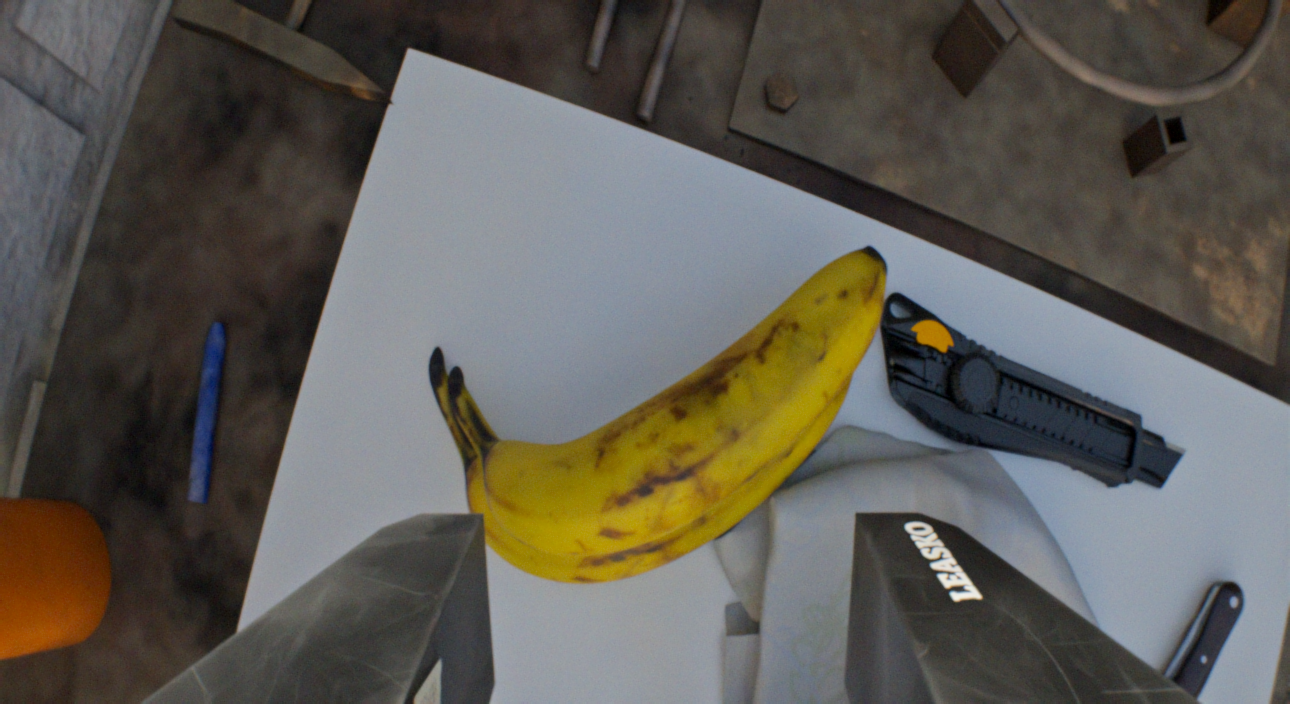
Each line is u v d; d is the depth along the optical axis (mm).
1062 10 407
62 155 385
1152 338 395
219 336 382
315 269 393
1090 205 396
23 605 308
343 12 408
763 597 356
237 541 378
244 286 392
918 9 406
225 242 394
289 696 89
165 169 398
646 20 409
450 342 389
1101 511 384
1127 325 396
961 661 95
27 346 395
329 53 391
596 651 374
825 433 386
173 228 395
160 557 377
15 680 368
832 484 353
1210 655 362
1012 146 398
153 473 381
